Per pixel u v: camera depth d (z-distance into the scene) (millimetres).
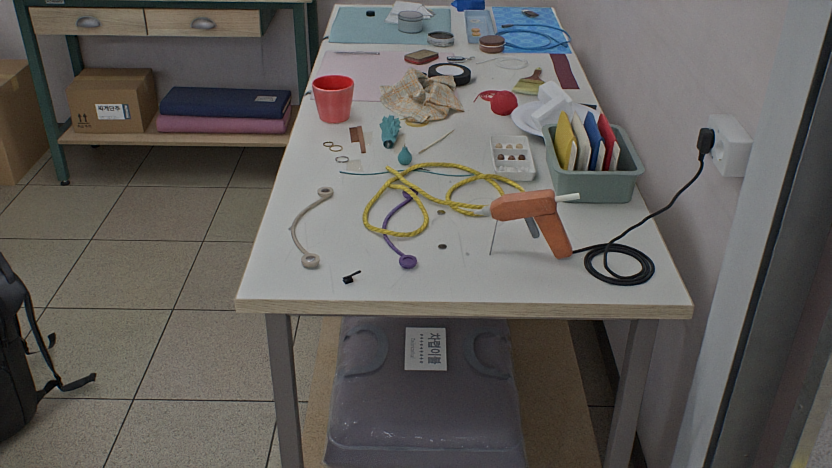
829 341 971
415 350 1957
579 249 1529
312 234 1578
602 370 2529
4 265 2164
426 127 2015
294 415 1594
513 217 1474
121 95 3384
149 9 3111
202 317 2738
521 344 2260
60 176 3495
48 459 2197
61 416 2336
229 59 3699
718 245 1608
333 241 1557
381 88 2216
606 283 1446
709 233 1658
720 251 1597
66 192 3472
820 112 897
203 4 3103
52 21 3140
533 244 1555
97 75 3505
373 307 1401
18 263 3005
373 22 2741
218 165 3703
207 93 3527
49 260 3024
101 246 3110
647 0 2139
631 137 2281
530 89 2203
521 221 1629
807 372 1025
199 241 3150
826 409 1013
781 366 1091
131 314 2748
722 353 1316
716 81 1631
